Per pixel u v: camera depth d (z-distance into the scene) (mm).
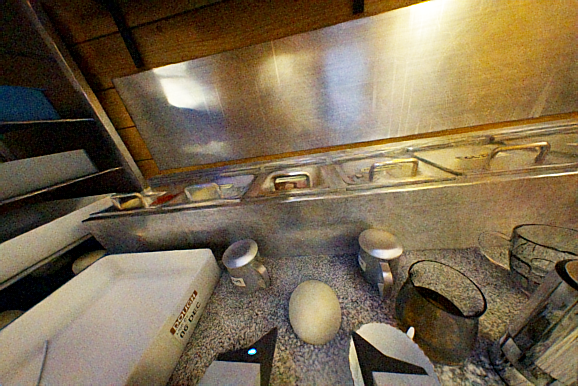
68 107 497
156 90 494
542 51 389
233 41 432
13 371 260
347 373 205
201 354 247
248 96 481
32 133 545
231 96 485
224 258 304
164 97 501
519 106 440
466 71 416
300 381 206
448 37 391
